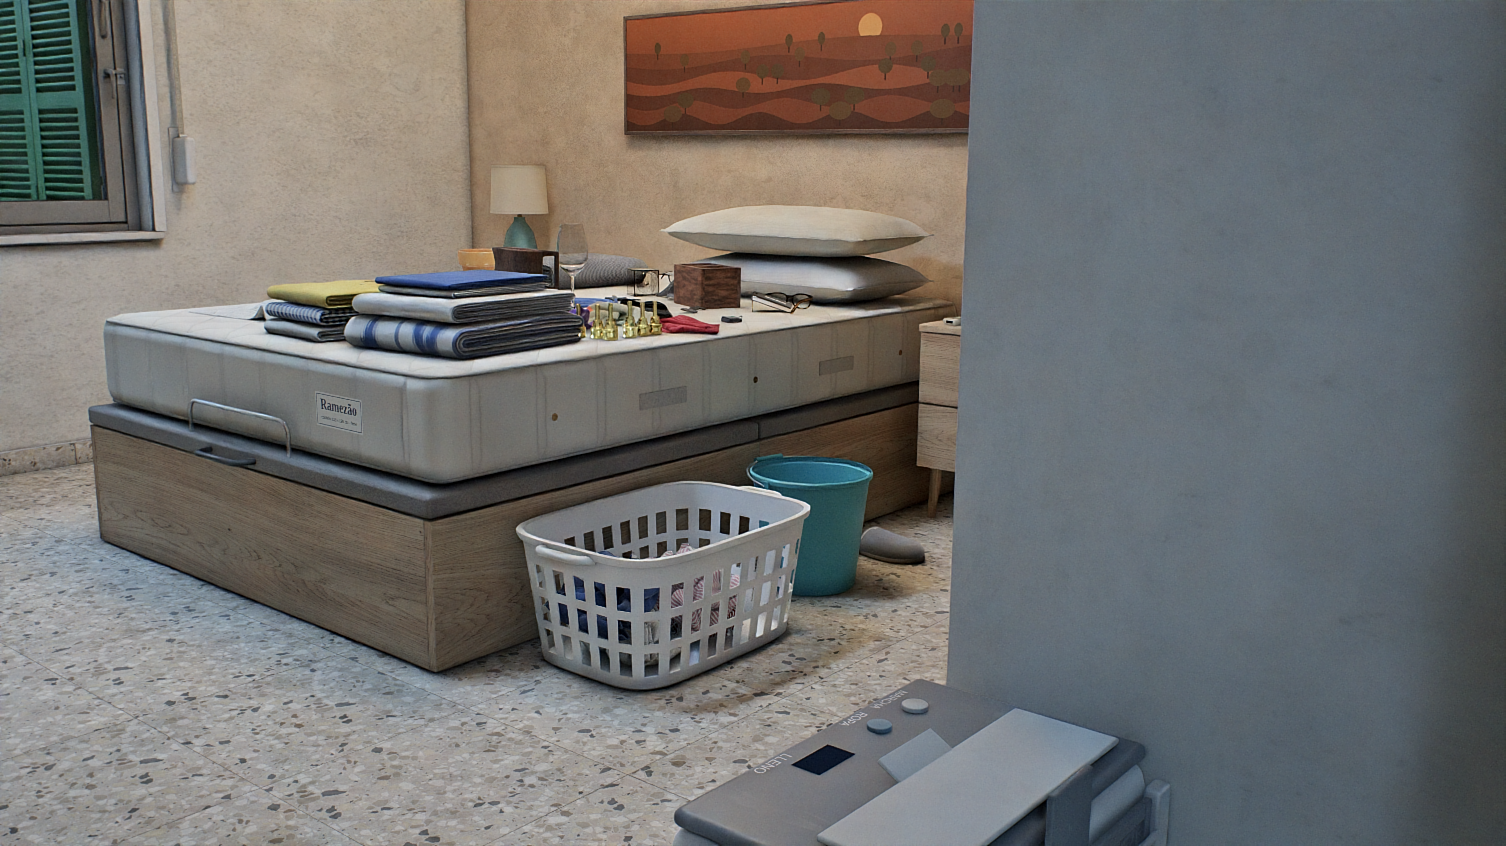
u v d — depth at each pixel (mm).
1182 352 994
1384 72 879
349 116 4759
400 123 4929
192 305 4392
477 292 2628
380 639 2588
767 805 911
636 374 2820
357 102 4777
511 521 2582
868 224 3581
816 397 3351
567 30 4753
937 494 3619
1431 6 856
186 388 3000
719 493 2877
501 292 2685
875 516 3606
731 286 3508
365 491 2542
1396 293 894
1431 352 885
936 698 1097
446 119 5088
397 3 4853
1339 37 894
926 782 930
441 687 2428
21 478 3964
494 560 2560
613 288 4039
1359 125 893
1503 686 886
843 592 2993
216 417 2936
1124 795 987
